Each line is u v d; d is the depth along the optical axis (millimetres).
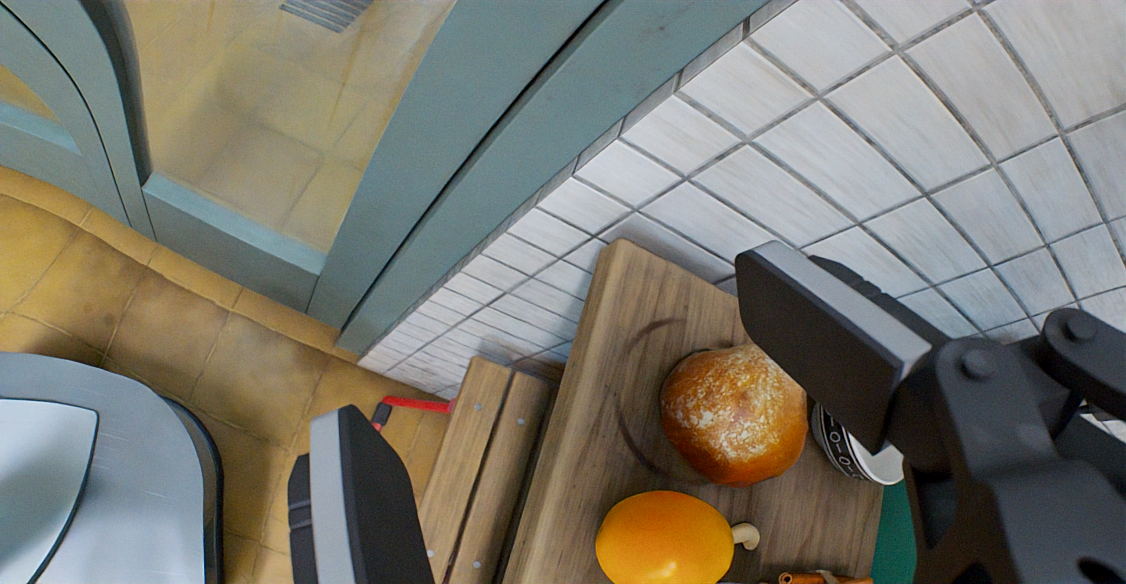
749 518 338
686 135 293
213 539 626
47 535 383
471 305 571
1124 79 168
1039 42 167
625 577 237
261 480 778
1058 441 59
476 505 543
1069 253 278
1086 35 158
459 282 527
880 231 323
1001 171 245
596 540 261
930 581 51
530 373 739
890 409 67
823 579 323
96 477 424
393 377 955
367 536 60
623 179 339
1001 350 56
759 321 94
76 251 688
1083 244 265
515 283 502
